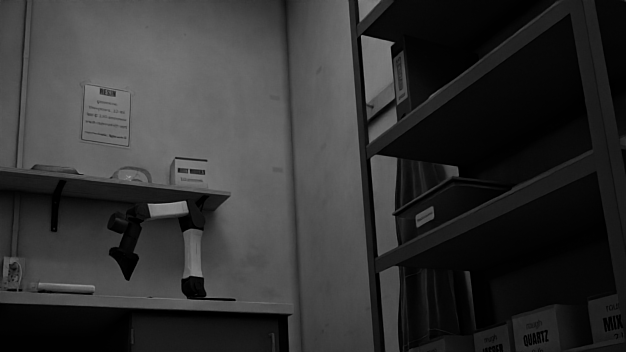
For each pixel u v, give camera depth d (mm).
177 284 3293
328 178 3374
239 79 3726
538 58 1817
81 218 3184
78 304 2473
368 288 2988
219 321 2708
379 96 2995
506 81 1920
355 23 2397
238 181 3567
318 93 3537
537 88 1967
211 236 3428
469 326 2414
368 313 2973
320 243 3391
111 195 3193
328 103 3436
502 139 2272
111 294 3152
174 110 3519
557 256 2100
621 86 1935
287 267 3558
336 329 3193
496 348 1894
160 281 3263
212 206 3400
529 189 1633
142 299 2573
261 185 3617
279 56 3872
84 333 2940
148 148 3408
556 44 1759
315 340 3356
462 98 1996
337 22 3422
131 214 2942
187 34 3663
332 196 3326
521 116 2125
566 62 1844
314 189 3490
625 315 1378
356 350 3031
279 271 3533
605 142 1453
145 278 3236
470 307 2418
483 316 2343
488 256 2204
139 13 3577
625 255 1389
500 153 2332
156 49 3565
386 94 2949
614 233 1416
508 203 1689
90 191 3135
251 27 3844
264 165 3655
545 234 2016
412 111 2068
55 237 3114
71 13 3421
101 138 3319
